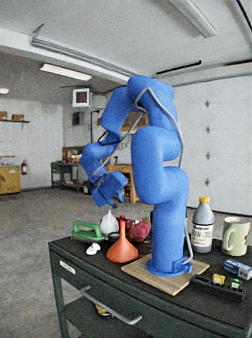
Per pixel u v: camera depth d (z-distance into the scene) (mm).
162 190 508
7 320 1224
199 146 4286
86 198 5724
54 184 7688
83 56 3350
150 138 510
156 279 563
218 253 723
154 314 492
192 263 644
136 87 590
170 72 4547
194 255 723
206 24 2424
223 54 3420
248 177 3649
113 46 3358
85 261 703
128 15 2450
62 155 7837
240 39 2806
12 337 1073
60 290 874
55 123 7559
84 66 3542
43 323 1252
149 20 2560
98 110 6290
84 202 5234
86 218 3892
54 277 856
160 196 512
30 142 6902
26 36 2703
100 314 837
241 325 360
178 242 583
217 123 3982
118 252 704
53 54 3077
